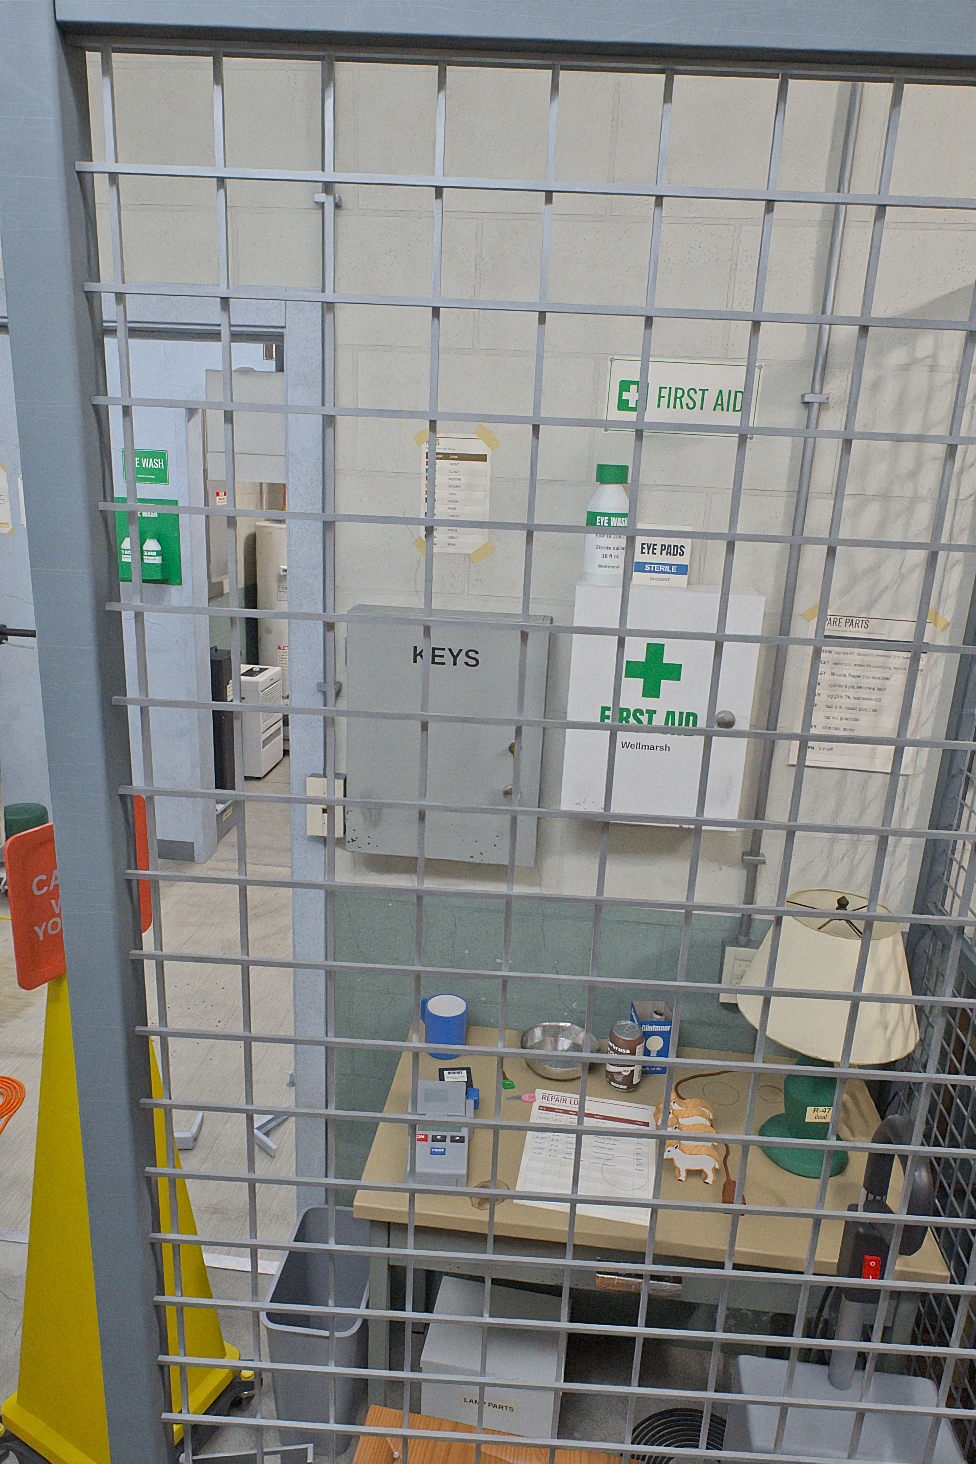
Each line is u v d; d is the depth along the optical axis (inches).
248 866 170.82
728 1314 78.81
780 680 62.97
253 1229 22.91
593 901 20.03
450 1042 68.64
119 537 156.46
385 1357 59.91
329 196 16.59
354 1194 79.50
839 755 64.71
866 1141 62.69
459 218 58.28
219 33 15.61
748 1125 21.60
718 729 18.93
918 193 55.34
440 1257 22.77
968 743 18.79
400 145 57.52
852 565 61.43
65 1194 61.00
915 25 15.12
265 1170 98.02
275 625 228.00
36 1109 105.44
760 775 65.14
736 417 59.65
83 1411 63.14
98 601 18.31
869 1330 72.13
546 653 61.95
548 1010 72.75
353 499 63.66
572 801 62.45
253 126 58.09
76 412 17.16
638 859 68.58
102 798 19.23
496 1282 80.46
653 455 60.87
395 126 57.26
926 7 15.05
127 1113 21.36
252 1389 71.72
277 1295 69.78
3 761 170.38
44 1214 62.38
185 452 151.28
